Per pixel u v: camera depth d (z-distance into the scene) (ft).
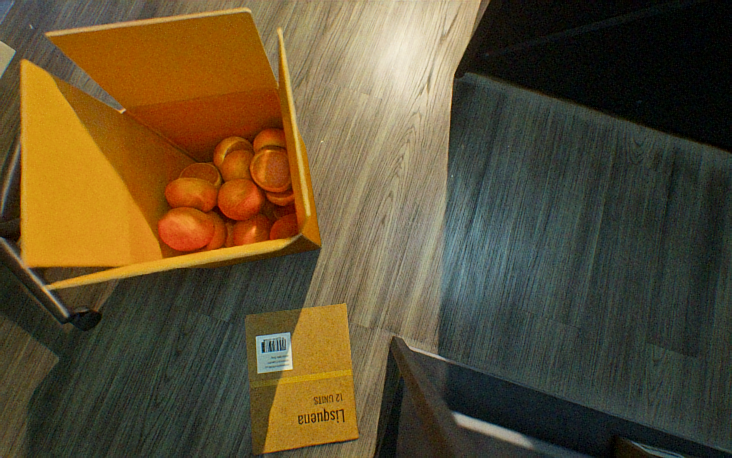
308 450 2.557
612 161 3.084
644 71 2.547
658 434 2.369
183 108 2.040
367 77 3.139
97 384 2.581
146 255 1.943
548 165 3.052
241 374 2.634
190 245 2.080
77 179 1.577
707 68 2.358
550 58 2.708
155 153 2.229
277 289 2.761
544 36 2.520
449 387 2.370
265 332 2.673
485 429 1.260
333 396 2.608
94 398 2.563
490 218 2.941
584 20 2.297
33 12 3.124
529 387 2.396
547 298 2.835
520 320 2.794
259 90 1.999
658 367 2.769
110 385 2.583
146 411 2.561
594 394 2.711
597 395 2.711
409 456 2.281
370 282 2.801
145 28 1.511
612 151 3.102
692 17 2.056
